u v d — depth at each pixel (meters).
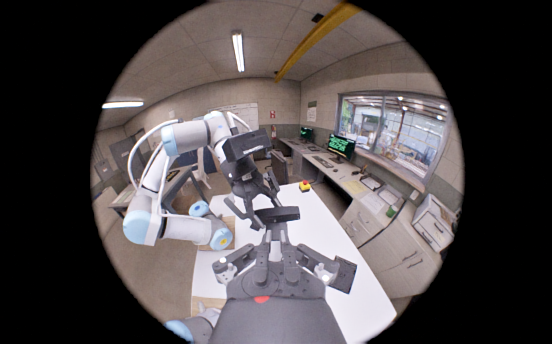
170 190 0.684
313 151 1.946
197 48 0.460
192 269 0.661
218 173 2.607
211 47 0.552
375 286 0.149
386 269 0.395
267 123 2.790
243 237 0.427
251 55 0.982
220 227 0.275
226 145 0.118
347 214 0.914
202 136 0.157
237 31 0.402
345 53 0.670
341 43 0.497
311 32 0.404
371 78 0.635
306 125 2.669
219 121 0.184
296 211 0.206
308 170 2.082
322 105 1.811
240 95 2.137
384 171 0.900
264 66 1.420
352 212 0.843
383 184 0.861
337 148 1.453
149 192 0.123
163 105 1.413
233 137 0.111
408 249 0.270
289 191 0.731
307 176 2.169
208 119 0.172
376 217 0.560
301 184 0.714
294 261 0.074
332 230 0.441
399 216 0.459
